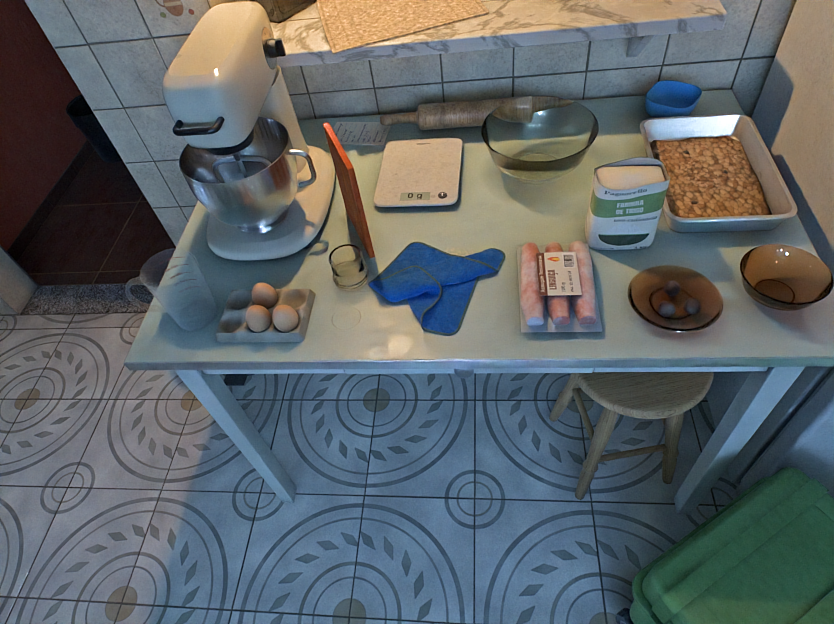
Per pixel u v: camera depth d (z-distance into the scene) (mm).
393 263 1044
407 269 1026
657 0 1080
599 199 921
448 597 1381
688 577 967
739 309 888
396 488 1570
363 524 1519
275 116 1100
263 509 1581
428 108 1259
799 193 1090
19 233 2421
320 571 1457
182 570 1503
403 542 1476
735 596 947
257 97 962
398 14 1173
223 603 1438
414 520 1508
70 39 1303
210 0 1216
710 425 1569
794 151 1105
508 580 1388
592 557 1396
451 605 1369
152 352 986
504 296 965
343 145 1305
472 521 1487
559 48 1235
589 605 1332
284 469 1649
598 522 1446
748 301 896
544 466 1556
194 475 1673
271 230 1094
